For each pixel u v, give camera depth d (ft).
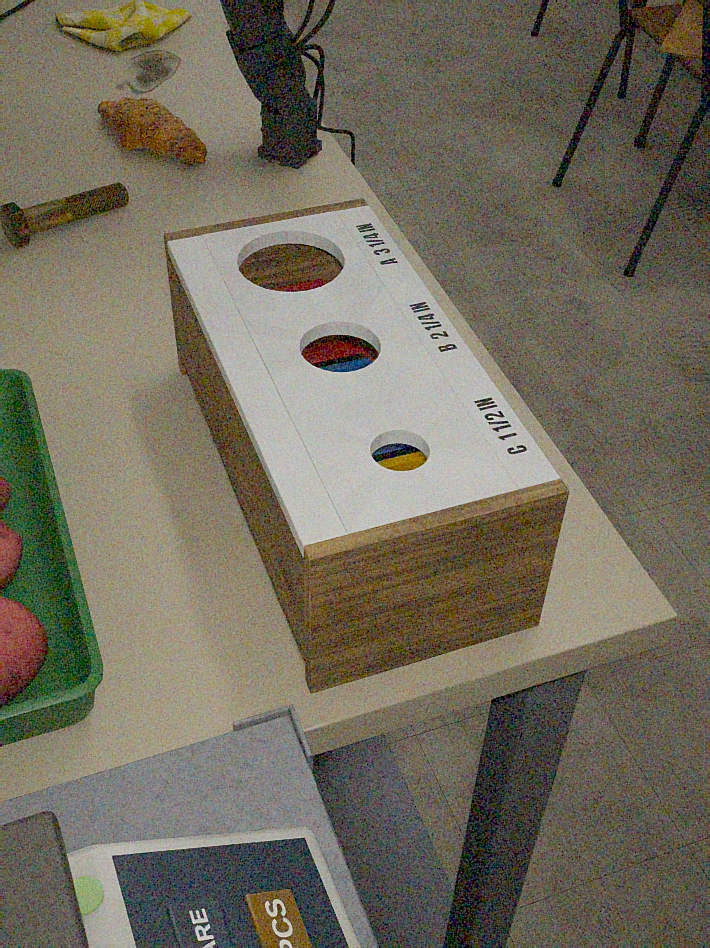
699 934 5.010
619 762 5.625
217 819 1.911
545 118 10.521
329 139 4.152
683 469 7.157
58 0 5.002
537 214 9.306
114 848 1.560
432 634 2.416
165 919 1.509
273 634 2.517
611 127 10.424
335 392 2.435
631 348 8.042
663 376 7.824
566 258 8.849
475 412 2.398
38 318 3.331
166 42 4.717
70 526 2.737
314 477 2.246
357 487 2.228
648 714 5.832
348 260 2.799
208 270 2.753
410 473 2.260
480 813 3.417
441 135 10.237
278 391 2.433
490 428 2.363
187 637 2.506
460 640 2.473
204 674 2.436
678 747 5.695
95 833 1.888
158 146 3.954
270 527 2.396
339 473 2.255
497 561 2.314
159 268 3.531
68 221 3.652
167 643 2.493
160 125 3.948
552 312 8.331
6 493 2.716
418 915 4.485
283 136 3.921
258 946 1.546
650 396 7.666
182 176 3.937
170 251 2.824
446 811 5.410
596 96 9.075
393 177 9.680
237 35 3.628
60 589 2.559
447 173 9.751
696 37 8.283
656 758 5.646
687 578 6.504
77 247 3.604
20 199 3.803
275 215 2.940
